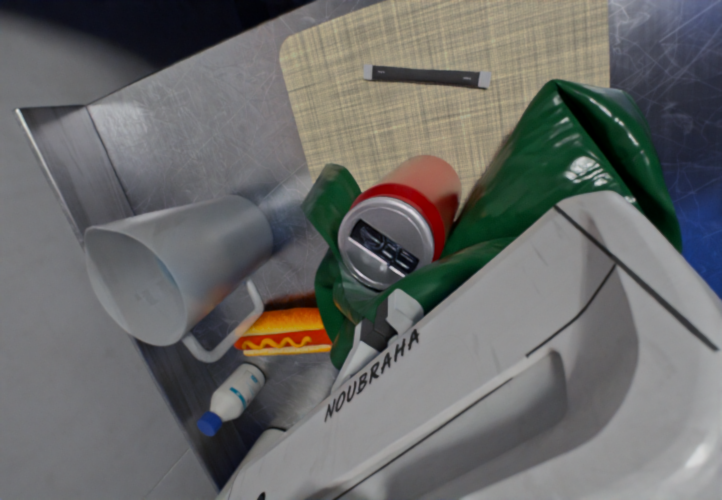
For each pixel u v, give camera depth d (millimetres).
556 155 237
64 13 509
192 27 732
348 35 323
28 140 396
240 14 867
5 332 417
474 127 321
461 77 302
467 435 79
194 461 636
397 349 117
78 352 488
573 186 234
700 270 309
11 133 441
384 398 108
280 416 577
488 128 318
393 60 319
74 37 519
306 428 139
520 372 77
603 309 63
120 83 580
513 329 82
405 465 89
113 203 474
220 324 534
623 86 276
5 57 441
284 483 128
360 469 100
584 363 63
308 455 125
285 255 445
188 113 409
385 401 107
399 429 94
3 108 435
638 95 276
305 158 386
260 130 389
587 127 257
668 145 282
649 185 228
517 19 279
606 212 76
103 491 495
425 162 305
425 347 106
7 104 439
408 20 303
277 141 388
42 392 445
